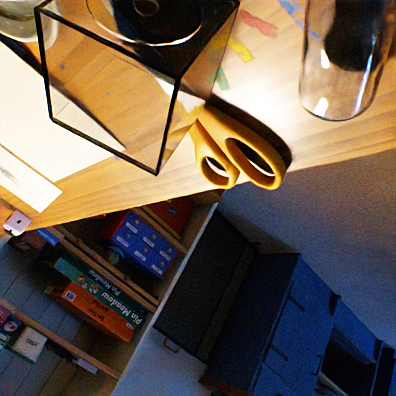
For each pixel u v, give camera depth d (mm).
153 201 468
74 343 1711
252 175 325
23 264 1627
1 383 1522
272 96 268
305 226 2026
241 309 2263
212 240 2255
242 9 229
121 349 1582
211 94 292
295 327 2127
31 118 429
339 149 278
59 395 1645
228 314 2226
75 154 457
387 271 2013
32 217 739
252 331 2099
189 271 2129
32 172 564
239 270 2309
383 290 2169
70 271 1432
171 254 1709
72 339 1708
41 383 1609
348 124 258
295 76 248
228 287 2330
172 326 2060
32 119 430
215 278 2189
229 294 2327
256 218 2174
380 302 2283
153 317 1587
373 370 2565
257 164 331
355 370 2643
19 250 1534
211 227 2222
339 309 2446
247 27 236
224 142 308
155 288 1715
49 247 1519
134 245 1609
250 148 319
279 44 236
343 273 2217
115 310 1515
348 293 2367
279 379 2013
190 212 1900
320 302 2340
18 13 299
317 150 288
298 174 1742
